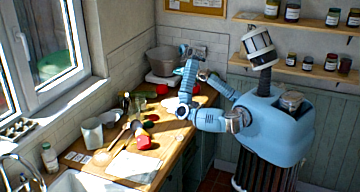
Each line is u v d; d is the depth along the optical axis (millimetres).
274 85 1763
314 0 2014
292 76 2292
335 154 2430
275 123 1508
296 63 2190
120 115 2048
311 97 2300
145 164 1676
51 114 1678
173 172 1866
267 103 1574
